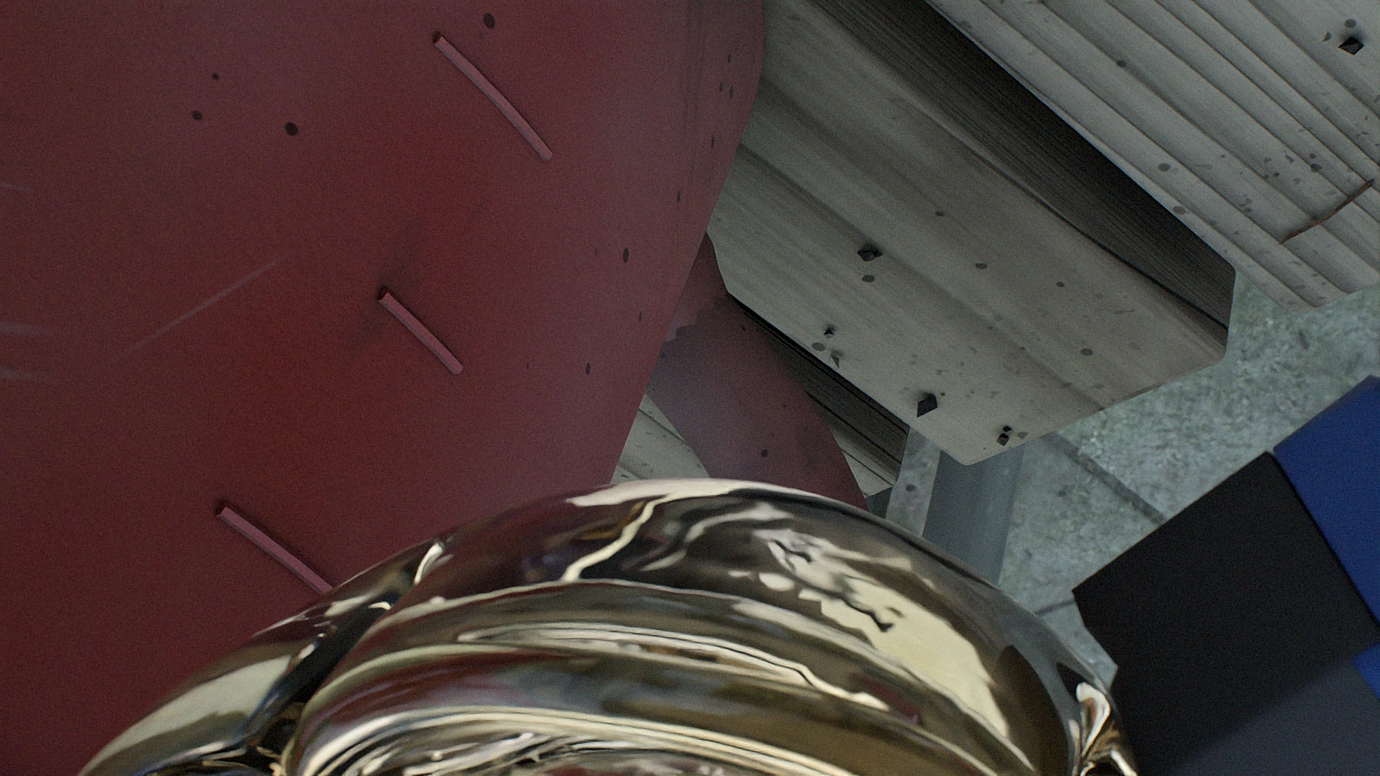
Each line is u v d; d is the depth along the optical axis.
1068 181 0.269
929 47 0.260
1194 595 0.080
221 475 0.162
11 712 0.147
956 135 0.259
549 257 0.195
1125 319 0.278
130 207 0.163
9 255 0.156
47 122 0.162
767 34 0.251
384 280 0.177
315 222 0.173
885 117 0.258
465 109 0.188
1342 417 0.082
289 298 0.170
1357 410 0.081
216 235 0.167
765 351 0.249
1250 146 0.247
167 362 0.161
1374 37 0.230
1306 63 0.235
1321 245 0.258
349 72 0.179
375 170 0.179
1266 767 0.073
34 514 0.151
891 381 0.301
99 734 0.151
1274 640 0.075
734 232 0.282
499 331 0.188
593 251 0.202
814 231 0.278
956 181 0.264
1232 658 0.076
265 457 0.165
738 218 0.280
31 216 0.158
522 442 0.191
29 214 0.158
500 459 0.188
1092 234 0.269
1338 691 0.072
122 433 0.157
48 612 0.150
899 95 0.255
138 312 0.161
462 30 0.189
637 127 0.209
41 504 0.152
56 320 0.157
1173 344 0.279
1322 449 0.081
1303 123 0.243
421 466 0.178
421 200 0.182
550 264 0.195
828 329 0.294
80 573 0.152
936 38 0.261
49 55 0.164
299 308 0.170
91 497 0.154
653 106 0.212
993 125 0.263
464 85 0.188
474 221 0.187
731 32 0.230
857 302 0.288
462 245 0.185
